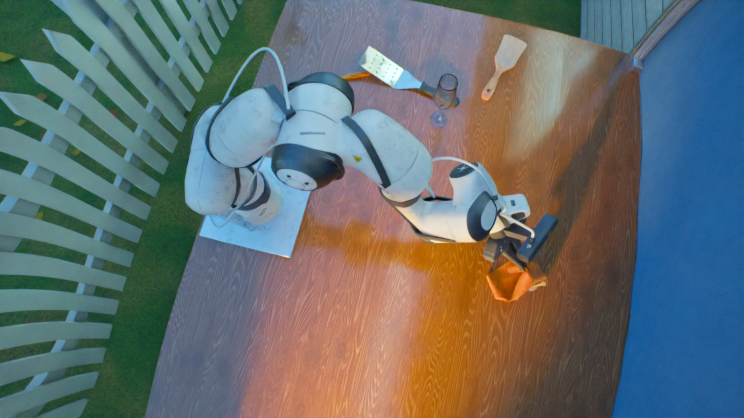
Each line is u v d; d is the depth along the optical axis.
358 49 1.401
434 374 1.108
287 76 1.374
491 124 1.317
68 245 1.544
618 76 1.368
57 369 1.619
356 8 1.451
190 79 2.192
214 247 1.212
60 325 1.576
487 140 1.301
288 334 1.141
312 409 1.085
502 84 1.358
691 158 0.981
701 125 0.962
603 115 1.324
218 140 0.745
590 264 1.187
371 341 1.133
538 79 1.363
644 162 1.257
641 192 1.234
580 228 1.218
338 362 1.119
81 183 1.557
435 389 1.097
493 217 0.887
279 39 1.417
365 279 1.181
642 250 1.165
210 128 0.767
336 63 1.386
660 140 1.174
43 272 1.441
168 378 1.105
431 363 1.116
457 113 1.329
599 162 1.277
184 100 2.189
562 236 1.211
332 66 1.383
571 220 1.225
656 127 1.213
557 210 1.234
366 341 1.133
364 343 1.132
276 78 1.372
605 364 1.104
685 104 1.053
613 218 1.225
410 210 0.879
